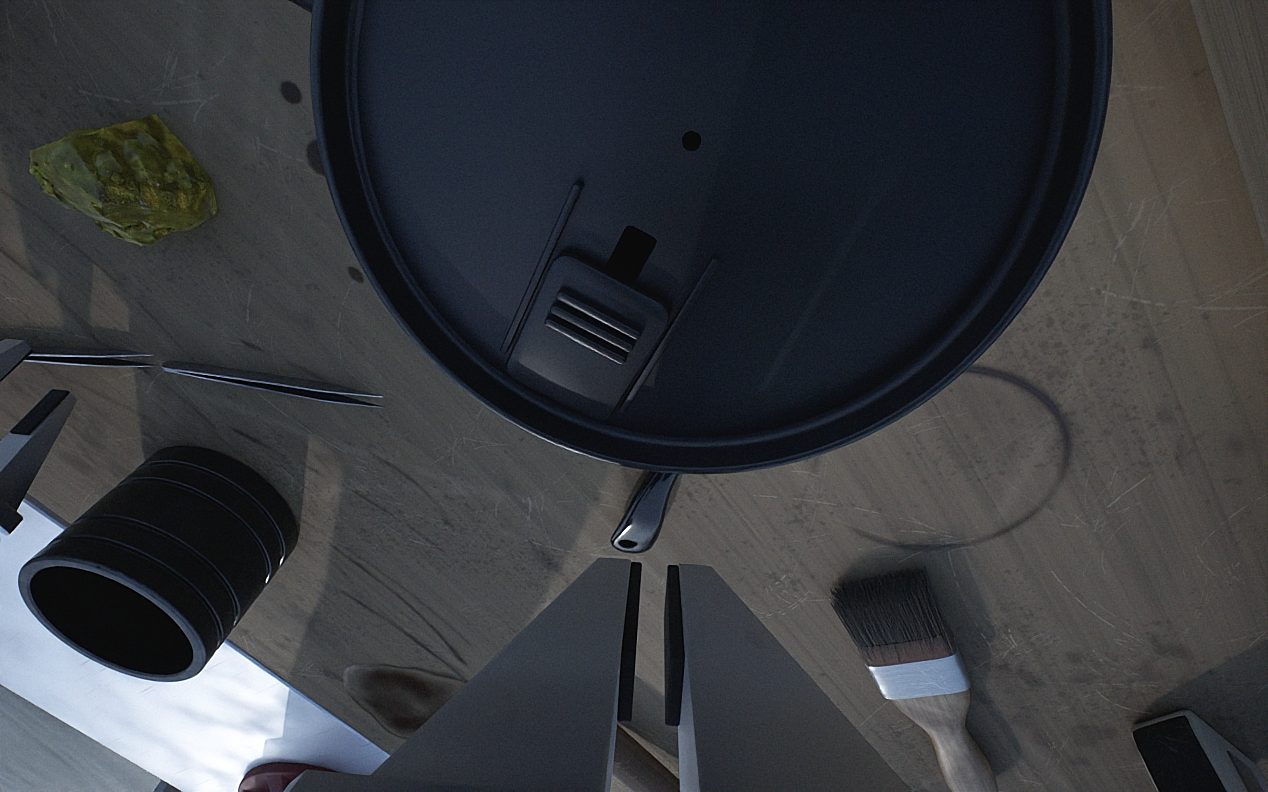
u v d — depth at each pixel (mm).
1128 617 354
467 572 429
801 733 72
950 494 330
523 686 78
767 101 79
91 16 271
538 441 357
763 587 390
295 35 262
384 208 95
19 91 296
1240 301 256
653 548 388
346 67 84
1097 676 383
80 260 342
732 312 94
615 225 90
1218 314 260
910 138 78
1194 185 237
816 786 64
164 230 302
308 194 299
